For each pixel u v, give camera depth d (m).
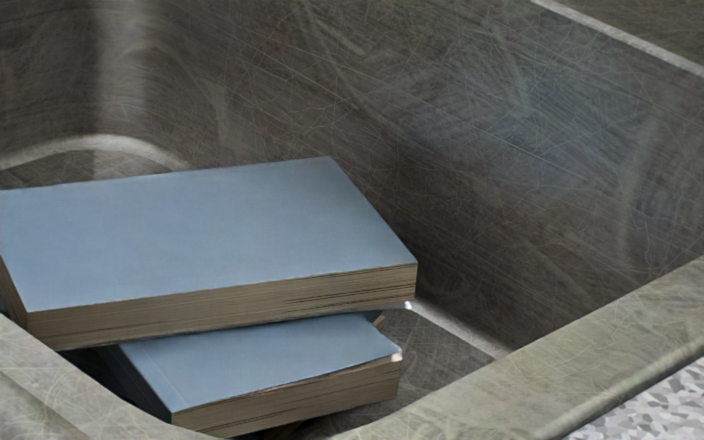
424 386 0.873
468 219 0.905
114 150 1.048
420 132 0.914
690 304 0.613
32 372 0.531
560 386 0.557
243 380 0.784
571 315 0.873
